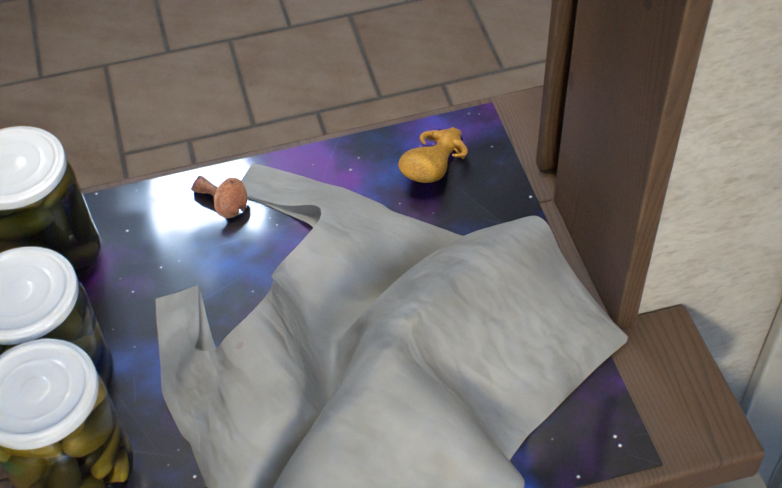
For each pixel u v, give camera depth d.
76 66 2.614
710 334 1.079
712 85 0.805
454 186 1.110
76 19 2.711
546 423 0.950
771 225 0.963
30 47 2.657
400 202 1.100
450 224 1.082
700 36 0.746
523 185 1.107
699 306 1.035
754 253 0.990
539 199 1.098
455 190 1.107
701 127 0.838
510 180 1.112
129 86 2.569
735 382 1.168
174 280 1.054
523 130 1.154
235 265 1.062
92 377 0.836
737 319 1.070
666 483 0.925
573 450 0.935
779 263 1.013
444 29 2.645
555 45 0.990
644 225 0.893
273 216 1.096
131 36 2.670
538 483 0.919
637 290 0.963
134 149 2.453
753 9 0.758
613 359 0.987
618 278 0.965
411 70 2.568
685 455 0.931
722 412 0.954
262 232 1.084
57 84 2.580
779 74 0.816
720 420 0.949
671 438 0.941
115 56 2.630
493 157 1.131
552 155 1.103
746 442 0.937
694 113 0.824
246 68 2.592
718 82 0.805
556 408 0.959
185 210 1.105
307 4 2.716
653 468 0.925
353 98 2.522
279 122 2.486
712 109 0.826
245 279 1.052
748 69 0.803
